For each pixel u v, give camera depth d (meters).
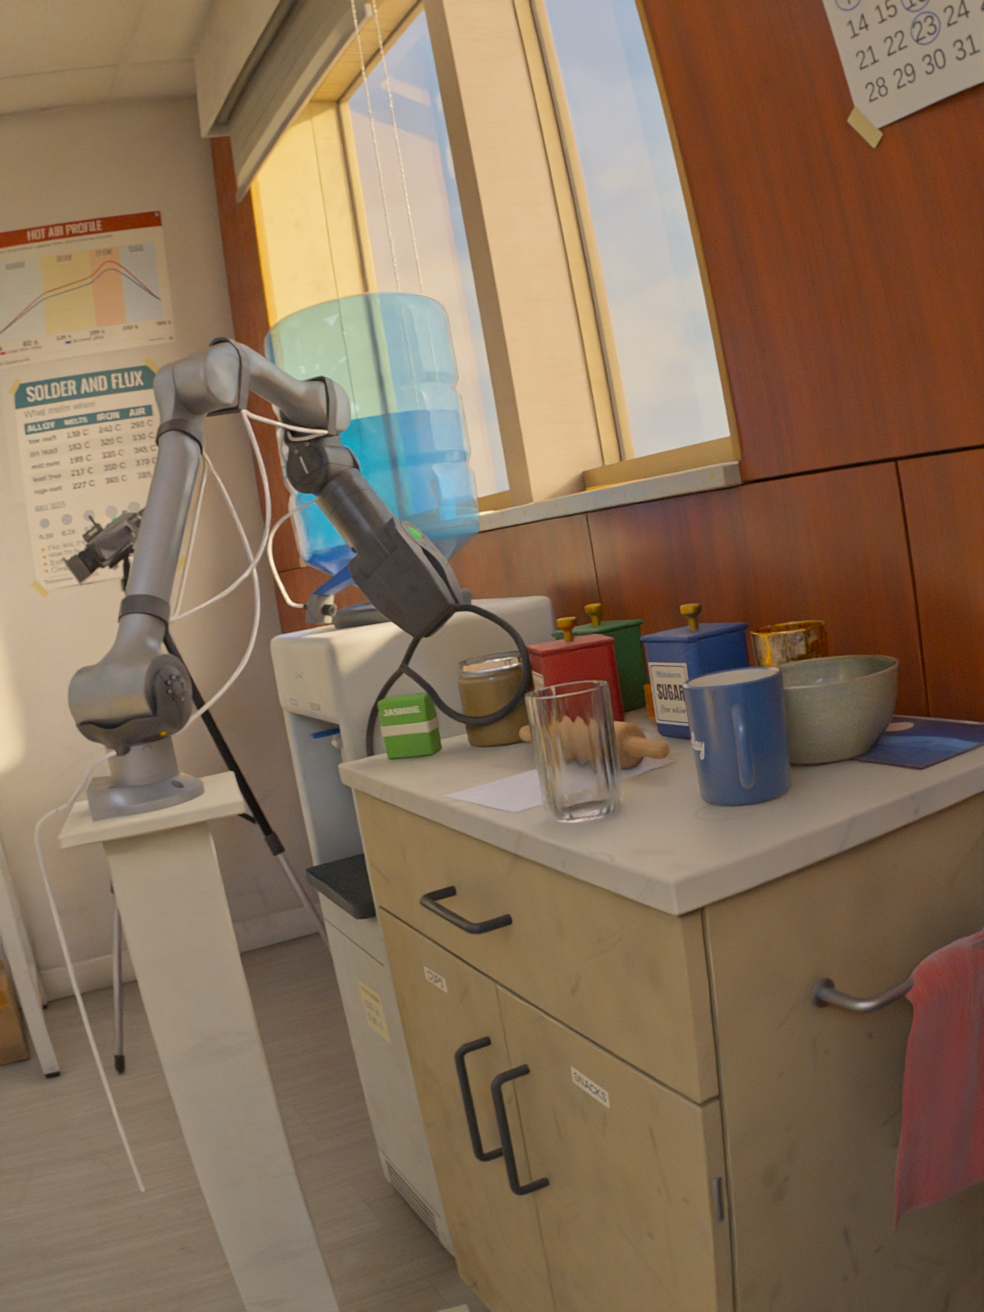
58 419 2.875
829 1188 0.770
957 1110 0.721
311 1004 2.687
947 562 0.965
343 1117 2.061
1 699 2.850
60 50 2.424
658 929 0.717
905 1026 0.791
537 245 1.842
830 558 1.112
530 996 0.936
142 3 2.292
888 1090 0.789
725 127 1.083
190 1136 0.999
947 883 0.801
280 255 2.725
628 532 1.452
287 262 2.735
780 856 0.710
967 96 0.783
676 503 1.341
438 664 1.439
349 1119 2.049
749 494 1.210
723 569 1.284
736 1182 0.727
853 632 1.103
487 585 1.877
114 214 2.897
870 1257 0.803
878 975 0.773
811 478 1.112
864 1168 0.786
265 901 3.198
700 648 1.060
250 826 3.172
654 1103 0.767
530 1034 0.954
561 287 1.865
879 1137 0.790
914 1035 0.692
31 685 2.886
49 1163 1.942
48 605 2.897
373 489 1.314
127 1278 1.527
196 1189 1.821
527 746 1.204
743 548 1.241
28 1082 2.352
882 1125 0.790
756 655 1.030
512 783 1.029
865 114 0.897
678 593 1.378
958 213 0.840
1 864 2.789
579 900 0.815
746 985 0.717
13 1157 1.969
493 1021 1.030
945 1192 0.729
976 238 0.831
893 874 0.772
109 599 2.971
